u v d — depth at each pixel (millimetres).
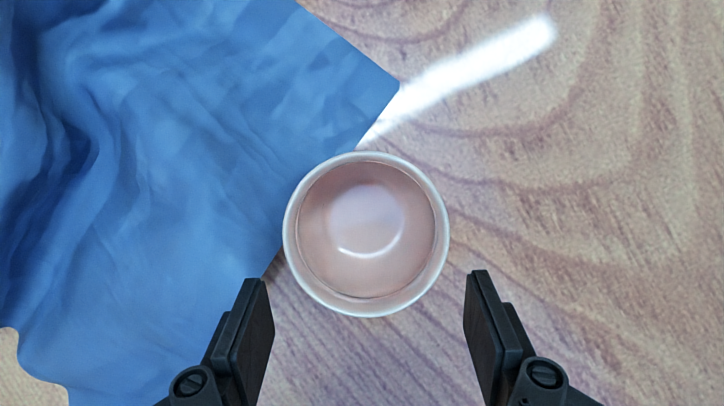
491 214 243
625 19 237
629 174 240
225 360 116
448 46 240
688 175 239
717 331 242
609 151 240
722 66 237
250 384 130
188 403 106
